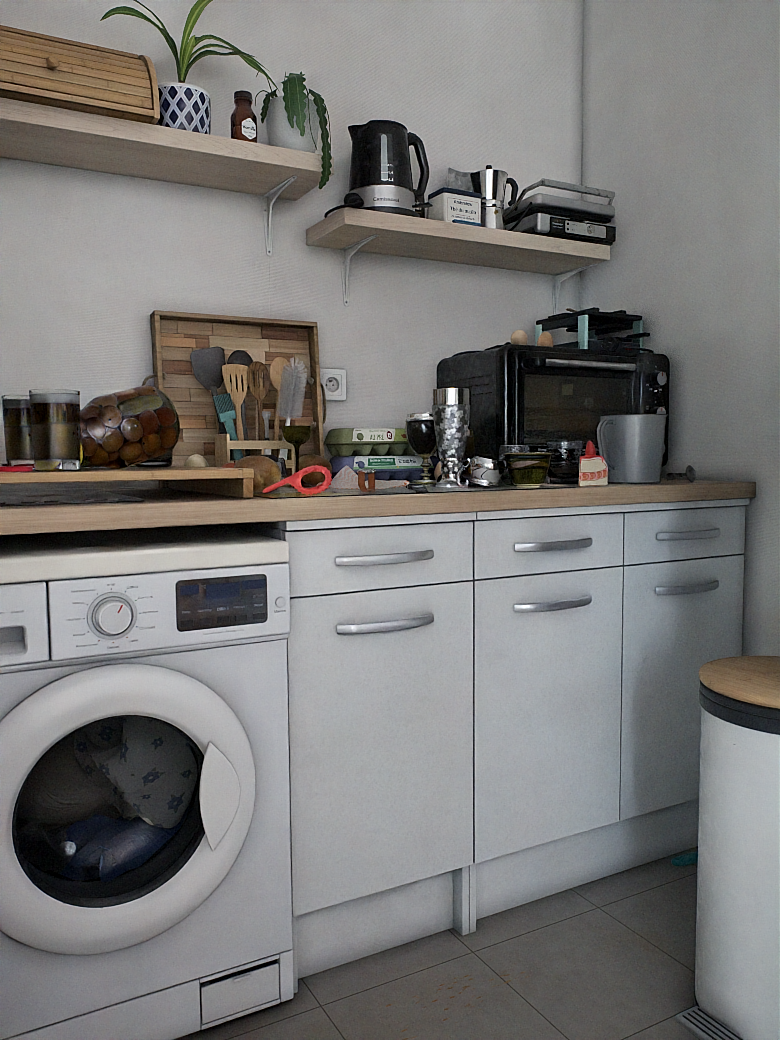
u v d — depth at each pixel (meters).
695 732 1.993
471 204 2.076
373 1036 1.428
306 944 1.588
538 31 2.384
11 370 1.789
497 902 1.805
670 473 2.126
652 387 2.167
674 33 2.164
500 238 2.100
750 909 1.342
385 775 1.586
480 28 2.291
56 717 1.227
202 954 1.413
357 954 1.644
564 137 2.454
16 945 1.268
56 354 1.830
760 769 1.316
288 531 1.461
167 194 1.920
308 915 1.586
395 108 2.184
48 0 1.774
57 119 1.594
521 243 2.132
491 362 2.018
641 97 2.272
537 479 1.724
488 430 2.042
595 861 1.936
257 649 1.422
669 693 1.941
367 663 1.550
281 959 1.486
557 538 1.748
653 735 1.926
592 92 2.434
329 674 1.514
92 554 1.265
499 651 1.695
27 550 1.308
